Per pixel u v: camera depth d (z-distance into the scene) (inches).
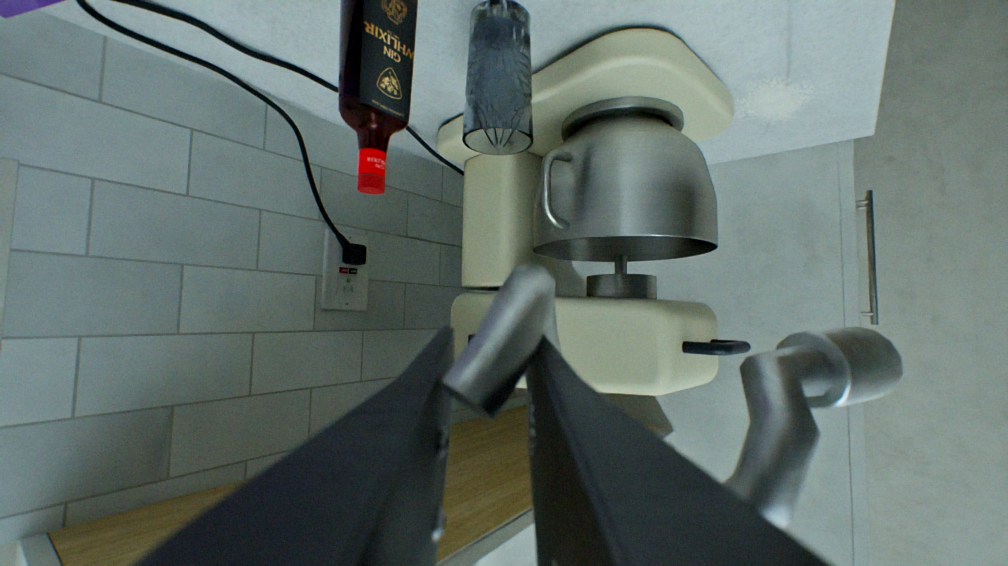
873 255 37.72
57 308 15.73
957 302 48.78
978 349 47.55
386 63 12.77
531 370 3.65
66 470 15.78
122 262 17.19
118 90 17.25
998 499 45.95
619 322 17.23
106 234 16.84
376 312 26.43
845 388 4.90
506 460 23.65
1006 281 46.63
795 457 4.19
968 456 47.48
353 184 25.45
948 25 50.73
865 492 24.40
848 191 25.76
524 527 16.40
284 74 19.59
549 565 2.82
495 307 3.36
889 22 15.56
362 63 12.24
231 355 20.13
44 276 15.50
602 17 15.52
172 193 18.54
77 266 16.17
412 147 28.00
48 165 15.66
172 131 18.61
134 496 17.25
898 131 52.81
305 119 23.28
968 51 49.57
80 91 16.38
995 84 48.10
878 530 51.52
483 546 15.01
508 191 23.09
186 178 18.95
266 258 21.48
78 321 16.15
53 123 15.79
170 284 18.39
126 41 17.35
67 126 16.08
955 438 48.17
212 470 19.39
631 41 15.48
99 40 16.85
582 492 2.04
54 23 15.89
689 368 16.75
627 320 16.98
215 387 19.58
